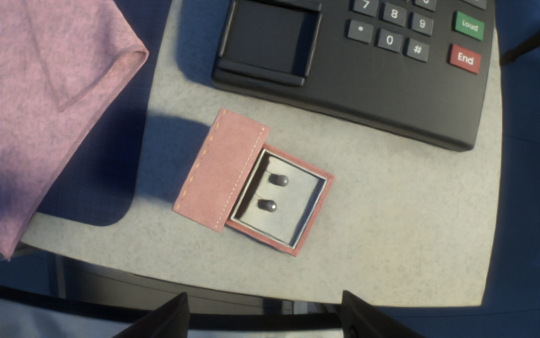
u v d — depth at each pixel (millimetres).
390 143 267
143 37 272
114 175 263
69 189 262
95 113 265
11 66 267
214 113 269
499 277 997
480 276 258
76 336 279
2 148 263
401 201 264
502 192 1020
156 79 271
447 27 231
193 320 310
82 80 265
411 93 240
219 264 260
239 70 236
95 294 998
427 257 260
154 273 260
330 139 267
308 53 233
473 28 227
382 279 259
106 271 1004
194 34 274
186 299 116
